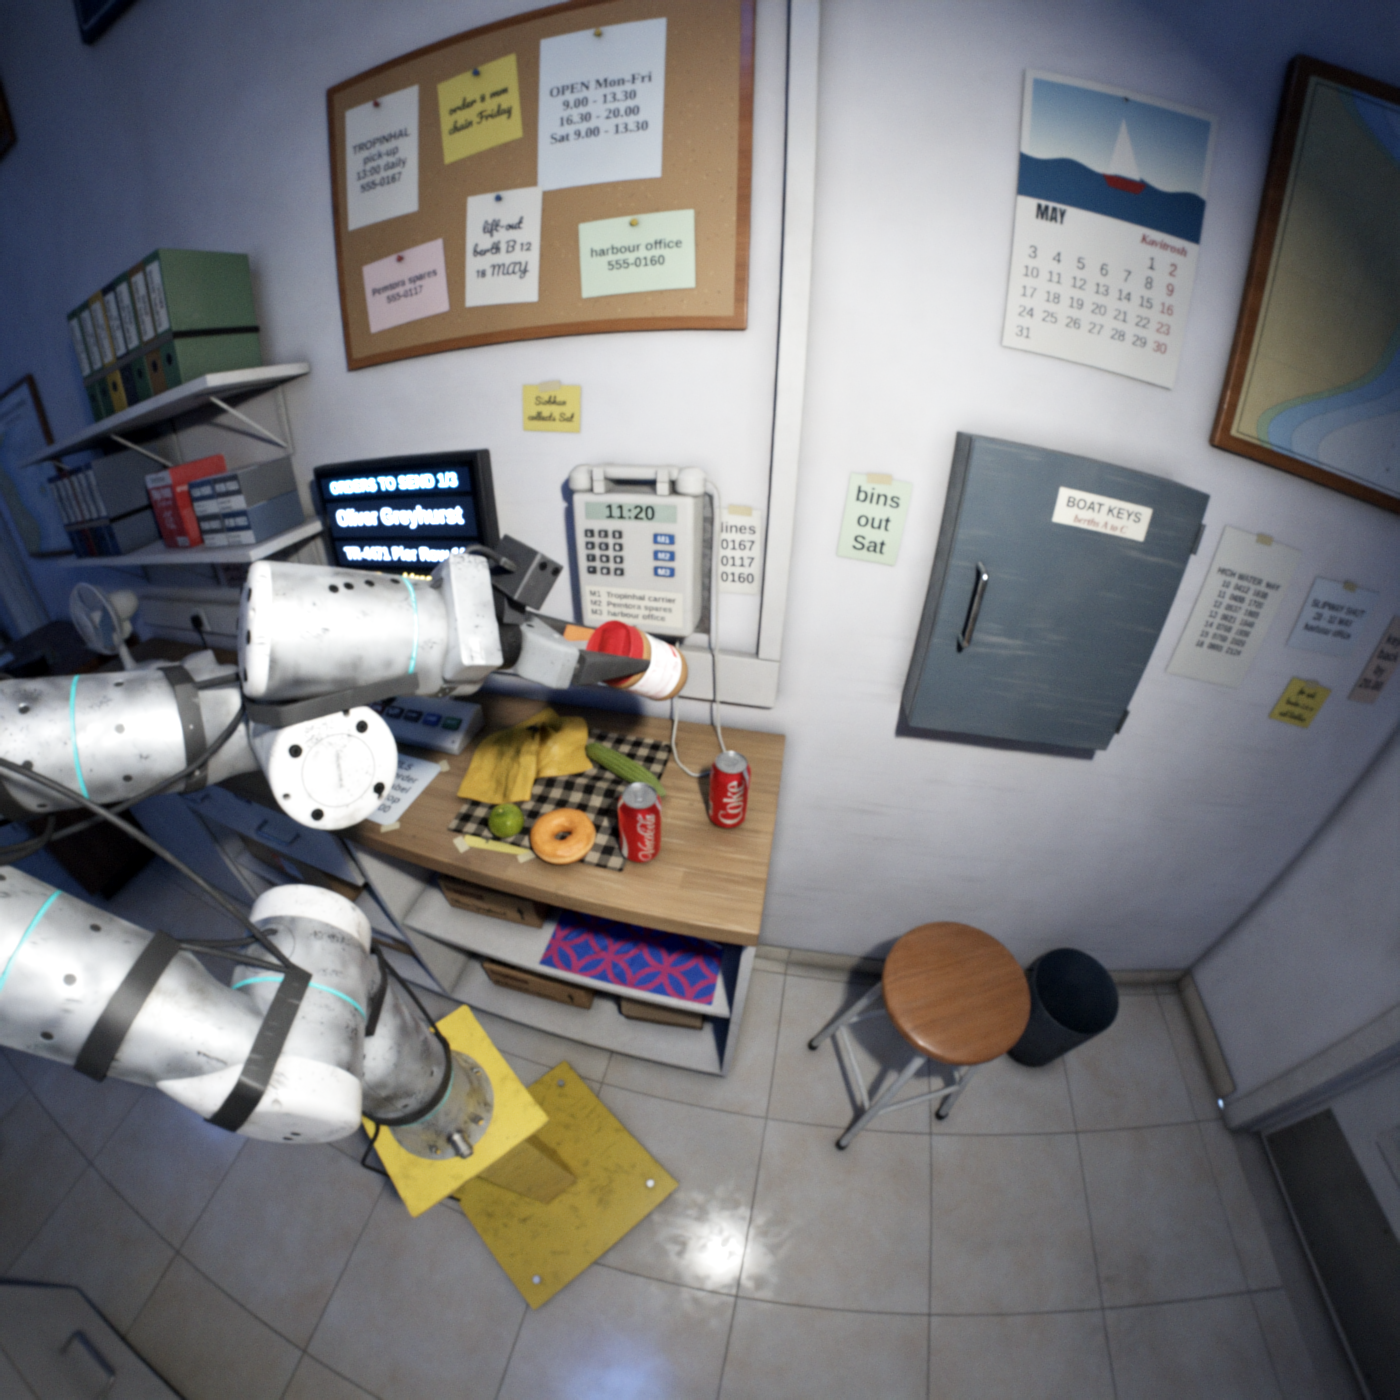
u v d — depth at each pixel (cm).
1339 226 32.6
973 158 46.8
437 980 120.5
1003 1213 83.2
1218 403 53.9
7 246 67.0
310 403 85.8
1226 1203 69.3
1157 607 64.8
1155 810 95.5
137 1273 52.7
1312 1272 50.0
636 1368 60.8
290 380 83.4
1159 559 61.1
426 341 74.7
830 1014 136.2
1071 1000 120.2
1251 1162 75.1
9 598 184.6
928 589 82.4
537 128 52.9
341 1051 29.1
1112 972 129.0
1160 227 43.6
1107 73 34.6
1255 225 38.4
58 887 134.3
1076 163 42.7
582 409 79.2
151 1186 68.7
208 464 86.1
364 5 41.5
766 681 96.6
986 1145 98.8
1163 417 58.2
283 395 85.5
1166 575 61.9
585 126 52.2
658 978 99.0
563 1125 107.0
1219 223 40.3
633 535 80.0
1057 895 115.5
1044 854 108.9
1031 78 37.8
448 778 90.6
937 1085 115.0
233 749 34.5
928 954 90.3
